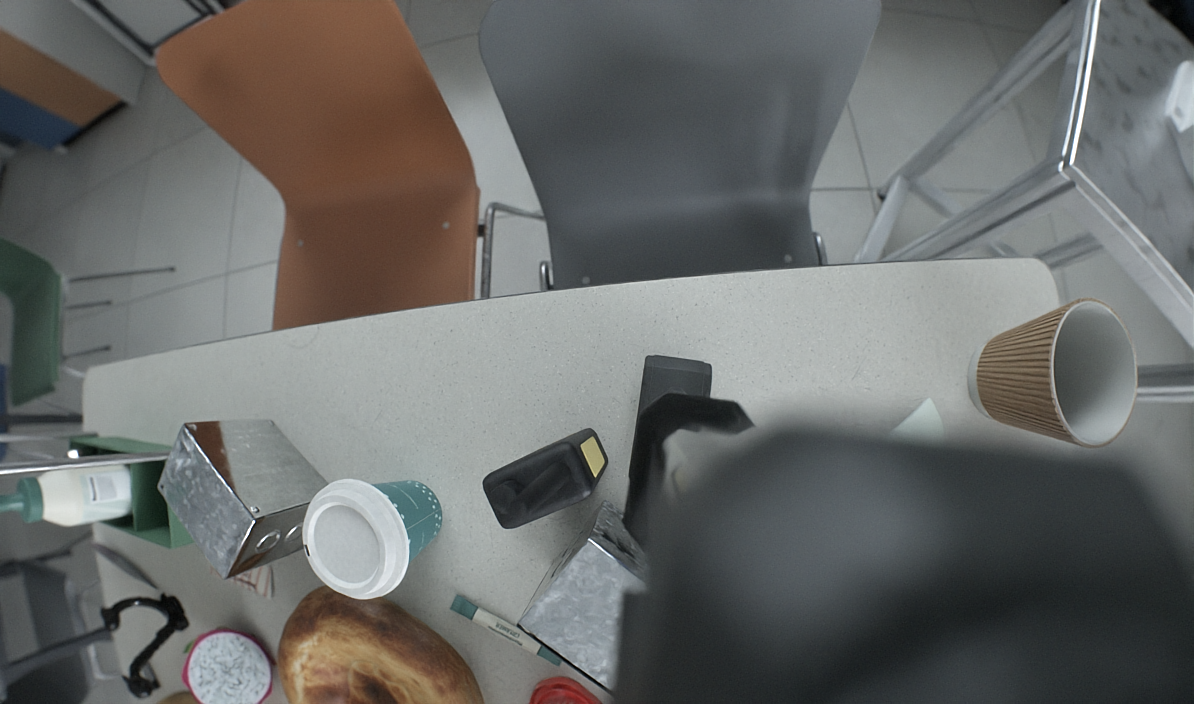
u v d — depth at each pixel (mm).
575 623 243
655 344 356
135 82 1432
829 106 460
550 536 354
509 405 365
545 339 366
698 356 352
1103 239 321
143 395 420
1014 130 1012
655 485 113
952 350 327
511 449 363
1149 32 279
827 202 1070
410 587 364
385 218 718
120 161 1433
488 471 363
